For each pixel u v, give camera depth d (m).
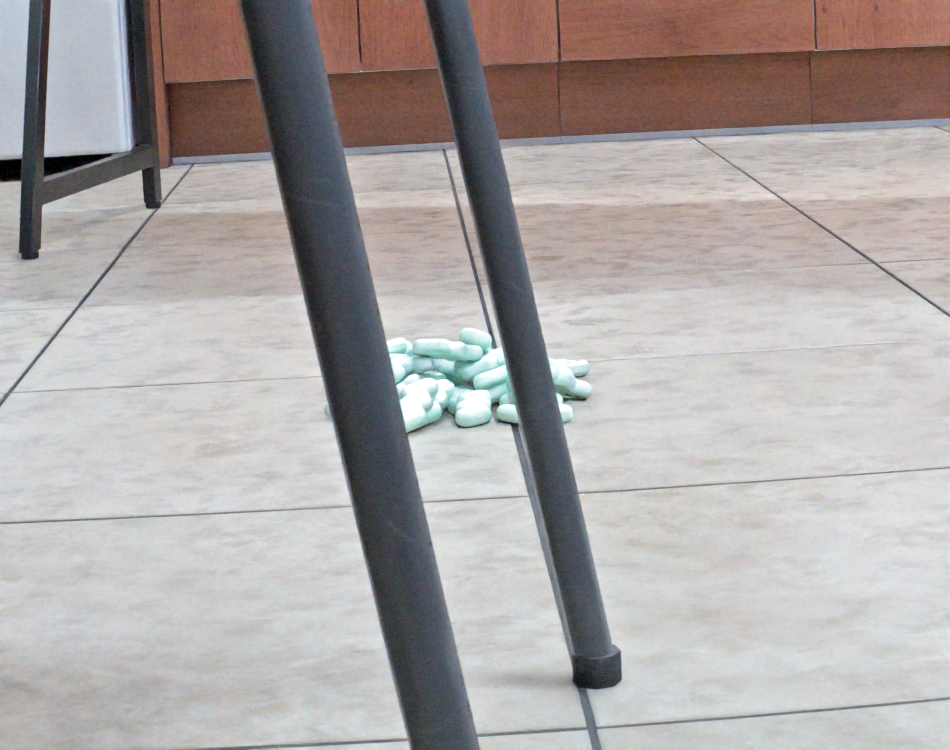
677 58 3.848
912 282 2.273
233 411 1.810
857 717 1.049
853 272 2.354
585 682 1.113
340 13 3.739
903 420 1.663
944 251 2.466
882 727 1.033
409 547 0.649
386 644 0.660
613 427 1.692
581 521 1.103
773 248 2.547
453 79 1.057
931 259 2.418
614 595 1.269
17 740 1.067
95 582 1.337
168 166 3.768
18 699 1.127
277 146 0.638
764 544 1.356
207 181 3.533
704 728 1.048
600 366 1.924
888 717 1.046
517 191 3.199
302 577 1.333
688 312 2.165
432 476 1.567
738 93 3.864
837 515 1.411
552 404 1.090
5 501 1.543
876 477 1.500
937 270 2.340
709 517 1.424
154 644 1.214
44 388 1.938
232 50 3.739
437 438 1.683
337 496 1.523
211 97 3.814
